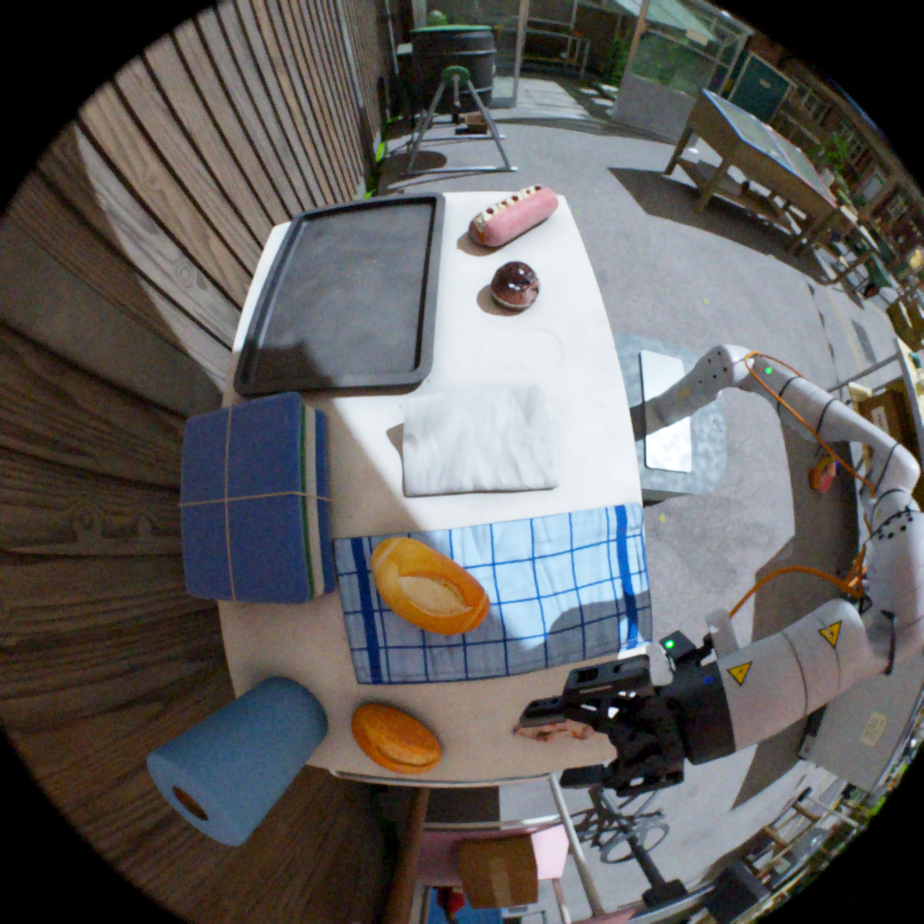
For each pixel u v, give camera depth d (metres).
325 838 0.452
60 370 0.154
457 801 0.883
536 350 0.394
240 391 0.367
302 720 0.272
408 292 0.406
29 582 0.095
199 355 0.433
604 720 0.166
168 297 0.328
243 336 0.406
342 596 0.342
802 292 1.303
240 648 0.333
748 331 1.212
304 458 0.314
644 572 0.346
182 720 0.272
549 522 0.358
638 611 0.338
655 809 0.826
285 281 0.417
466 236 0.429
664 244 1.294
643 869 0.429
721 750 0.109
